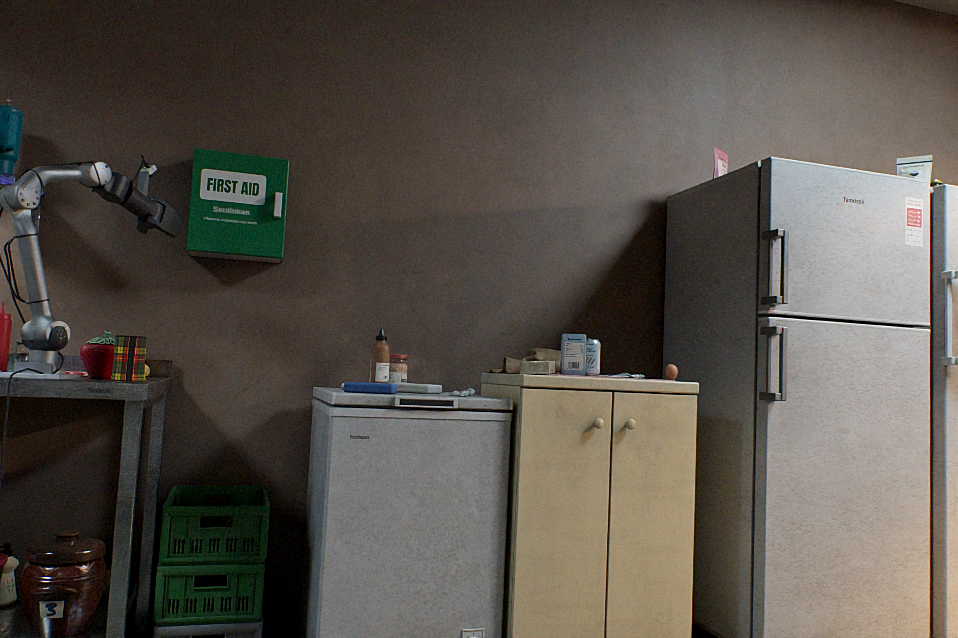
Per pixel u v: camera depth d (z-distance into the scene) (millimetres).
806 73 3510
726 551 2660
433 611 2210
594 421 2345
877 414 2644
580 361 2409
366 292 2841
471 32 3028
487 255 2992
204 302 2669
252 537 2250
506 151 3043
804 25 3523
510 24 3081
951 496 2733
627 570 2369
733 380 2687
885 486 2636
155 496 2519
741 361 2651
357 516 2162
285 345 2742
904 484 2661
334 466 2151
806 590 2514
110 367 2105
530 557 2277
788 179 2591
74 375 1984
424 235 2921
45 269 2526
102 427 2549
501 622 2271
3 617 2095
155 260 2629
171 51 2686
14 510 2458
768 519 2486
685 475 2450
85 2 2612
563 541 2311
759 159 3404
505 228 3022
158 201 2256
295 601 2699
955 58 3791
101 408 2551
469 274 2965
